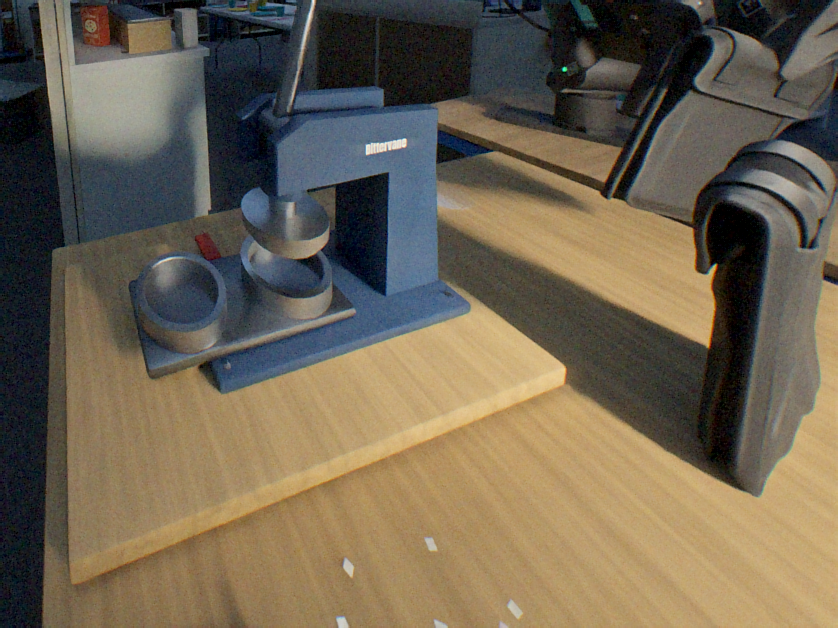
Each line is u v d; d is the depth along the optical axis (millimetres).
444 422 224
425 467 217
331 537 193
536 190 451
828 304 292
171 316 272
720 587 170
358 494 208
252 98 3205
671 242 361
